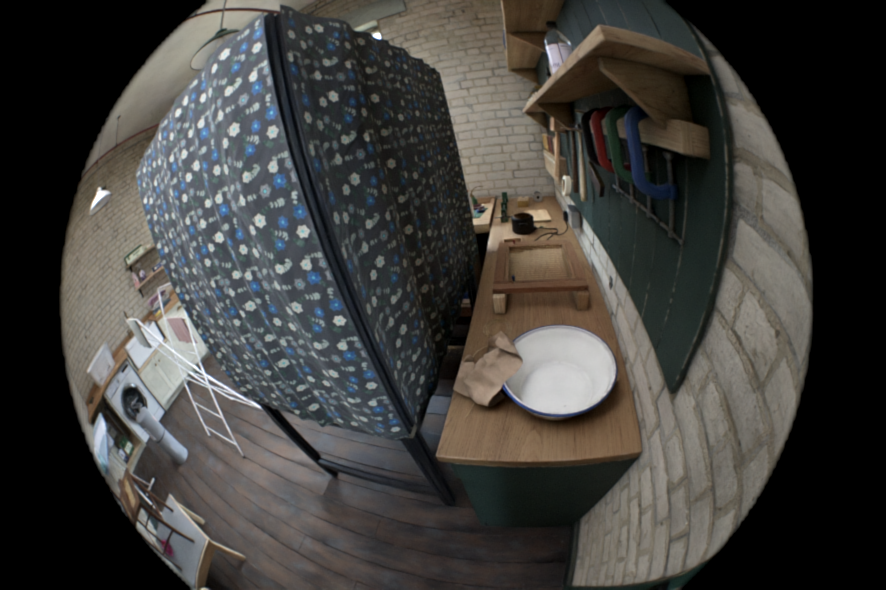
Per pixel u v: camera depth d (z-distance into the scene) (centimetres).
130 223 182.6
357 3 134.6
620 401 59.0
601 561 44.1
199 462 146.5
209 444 164.6
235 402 208.2
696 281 28.9
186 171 37.9
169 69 83.8
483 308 106.1
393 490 131.7
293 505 124.7
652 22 12.6
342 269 49.3
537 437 58.8
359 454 155.4
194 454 153.2
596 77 32.8
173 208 47.0
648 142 28.8
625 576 26.0
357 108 45.6
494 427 64.3
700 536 11.6
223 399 213.2
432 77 93.4
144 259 216.5
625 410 56.3
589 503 69.2
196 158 37.0
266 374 71.3
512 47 95.1
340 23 34.1
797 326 6.2
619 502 51.1
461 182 128.7
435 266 90.2
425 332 78.5
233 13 74.9
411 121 74.3
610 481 56.4
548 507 74.7
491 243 153.7
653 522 28.8
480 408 70.1
